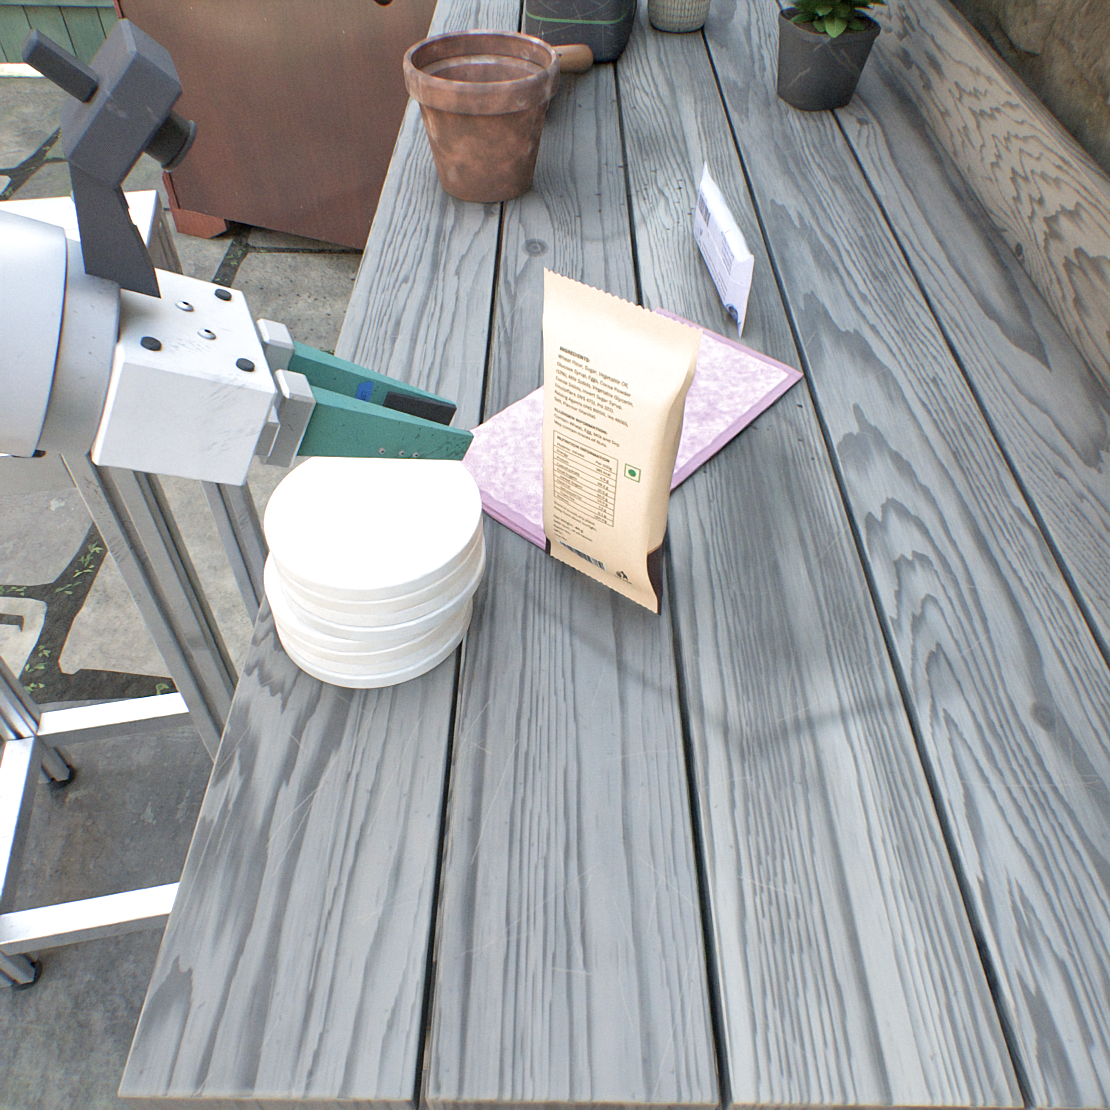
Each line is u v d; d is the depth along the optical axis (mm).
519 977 361
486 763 426
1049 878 392
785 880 390
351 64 1952
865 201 818
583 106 954
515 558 515
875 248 760
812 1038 348
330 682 453
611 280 719
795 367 644
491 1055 342
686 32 1114
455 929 373
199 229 2429
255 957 365
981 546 527
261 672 459
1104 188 642
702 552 520
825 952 370
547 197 813
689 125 925
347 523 424
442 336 663
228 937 370
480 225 776
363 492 438
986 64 809
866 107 964
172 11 2022
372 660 437
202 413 298
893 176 853
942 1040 348
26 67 3254
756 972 364
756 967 365
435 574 408
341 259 2384
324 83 2006
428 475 447
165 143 268
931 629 484
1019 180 749
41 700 1447
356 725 439
